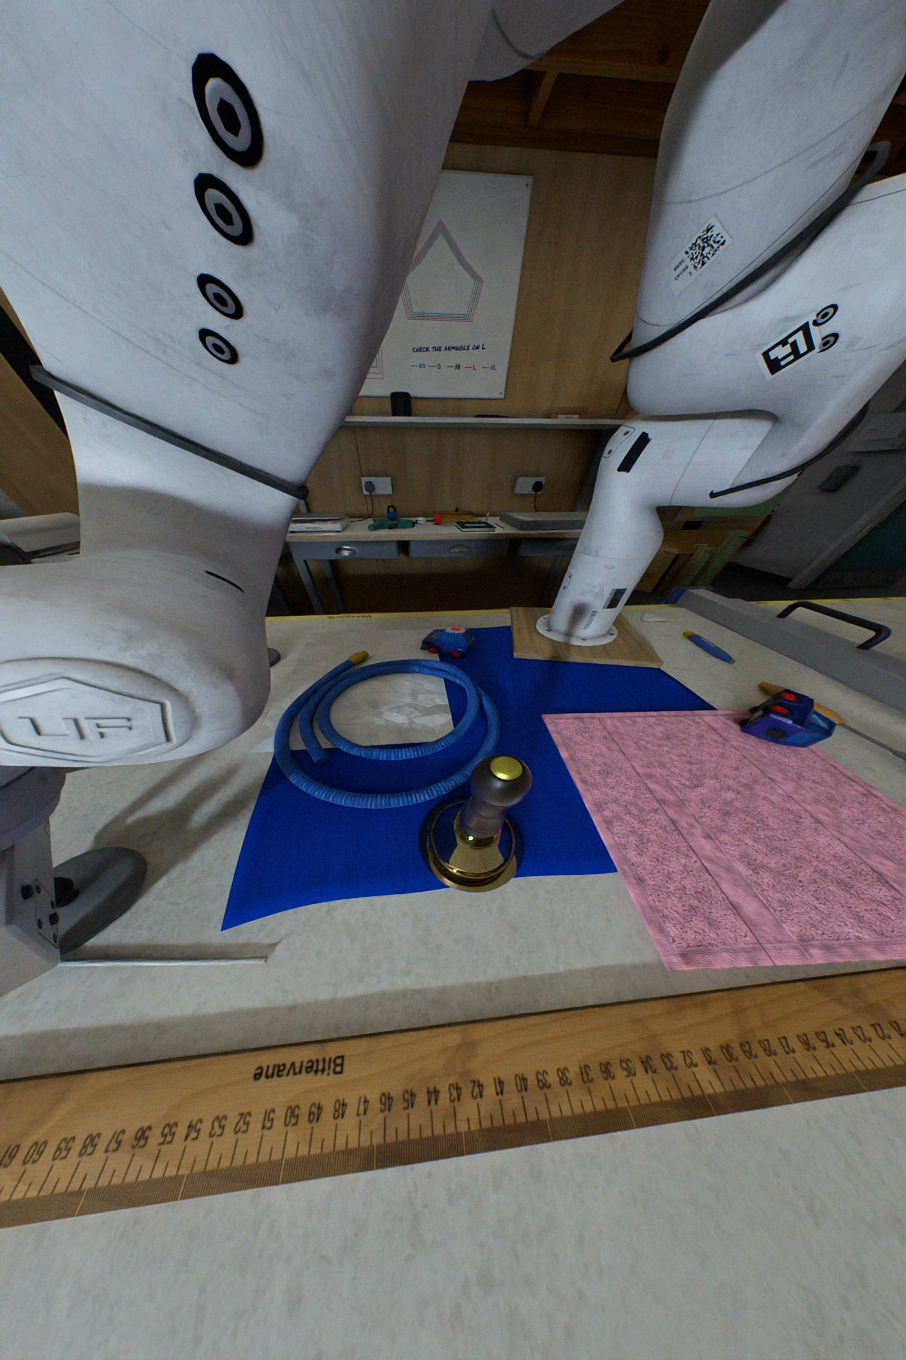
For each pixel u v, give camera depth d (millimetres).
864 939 171
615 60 989
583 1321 96
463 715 332
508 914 183
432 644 427
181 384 88
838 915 180
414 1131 120
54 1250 104
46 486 1398
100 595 66
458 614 568
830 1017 146
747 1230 107
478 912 184
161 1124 122
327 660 428
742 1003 149
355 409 1270
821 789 251
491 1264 102
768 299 160
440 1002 153
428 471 1472
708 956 165
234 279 61
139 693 66
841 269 146
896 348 158
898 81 115
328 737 291
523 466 1487
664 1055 136
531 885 196
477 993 156
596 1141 121
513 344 1158
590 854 212
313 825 229
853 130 120
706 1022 144
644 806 238
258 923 180
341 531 1255
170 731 75
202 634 75
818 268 149
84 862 197
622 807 238
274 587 1608
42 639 59
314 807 241
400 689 371
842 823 227
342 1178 115
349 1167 114
